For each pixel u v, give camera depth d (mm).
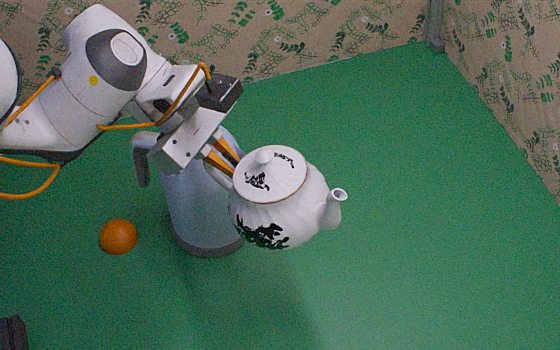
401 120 1400
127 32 811
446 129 1380
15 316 1071
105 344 1082
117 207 1273
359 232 1219
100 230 1238
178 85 821
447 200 1259
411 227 1222
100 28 804
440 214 1239
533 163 1297
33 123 761
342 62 1526
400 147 1351
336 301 1128
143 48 819
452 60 1516
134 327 1103
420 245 1195
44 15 1171
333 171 1315
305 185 886
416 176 1300
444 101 1435
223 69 1435
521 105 1281
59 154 800
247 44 1406
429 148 1347
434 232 1213
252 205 882
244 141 1374
